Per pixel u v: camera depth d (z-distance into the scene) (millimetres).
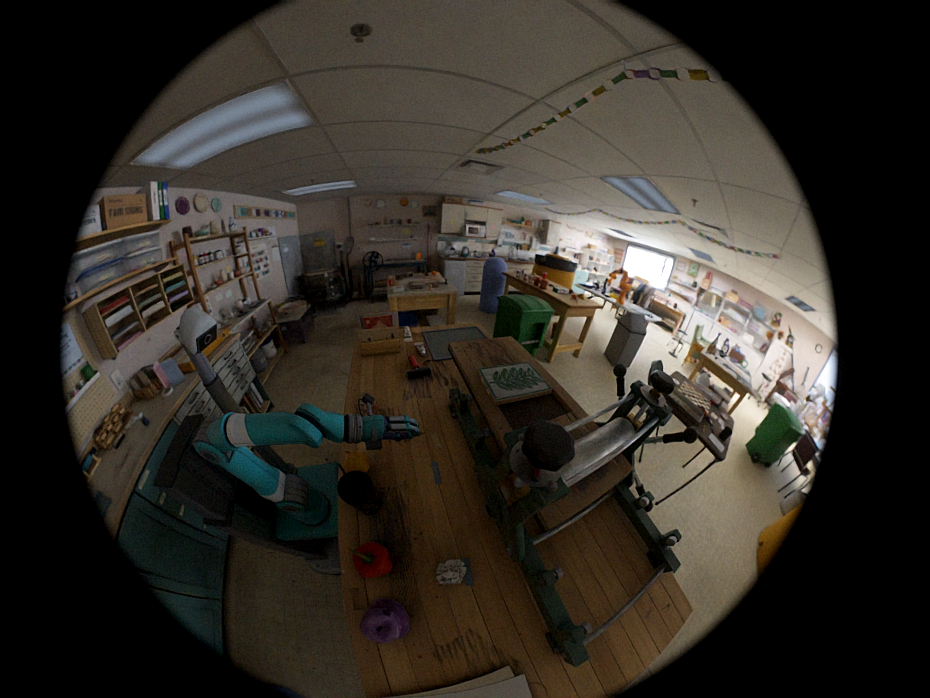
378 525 375
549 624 151
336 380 2083
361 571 240
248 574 419
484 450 524
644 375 2349
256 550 577
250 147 636
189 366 696
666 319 4347
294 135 734
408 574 281
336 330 3068
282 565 571
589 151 918
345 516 379
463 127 968
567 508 297
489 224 4194
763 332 1387
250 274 1759
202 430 219
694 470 973
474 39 215
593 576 234
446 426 663
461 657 116
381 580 261
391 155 1498
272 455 510
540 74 348
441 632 168
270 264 2461
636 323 2182
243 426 249
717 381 2117
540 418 530
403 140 1176
